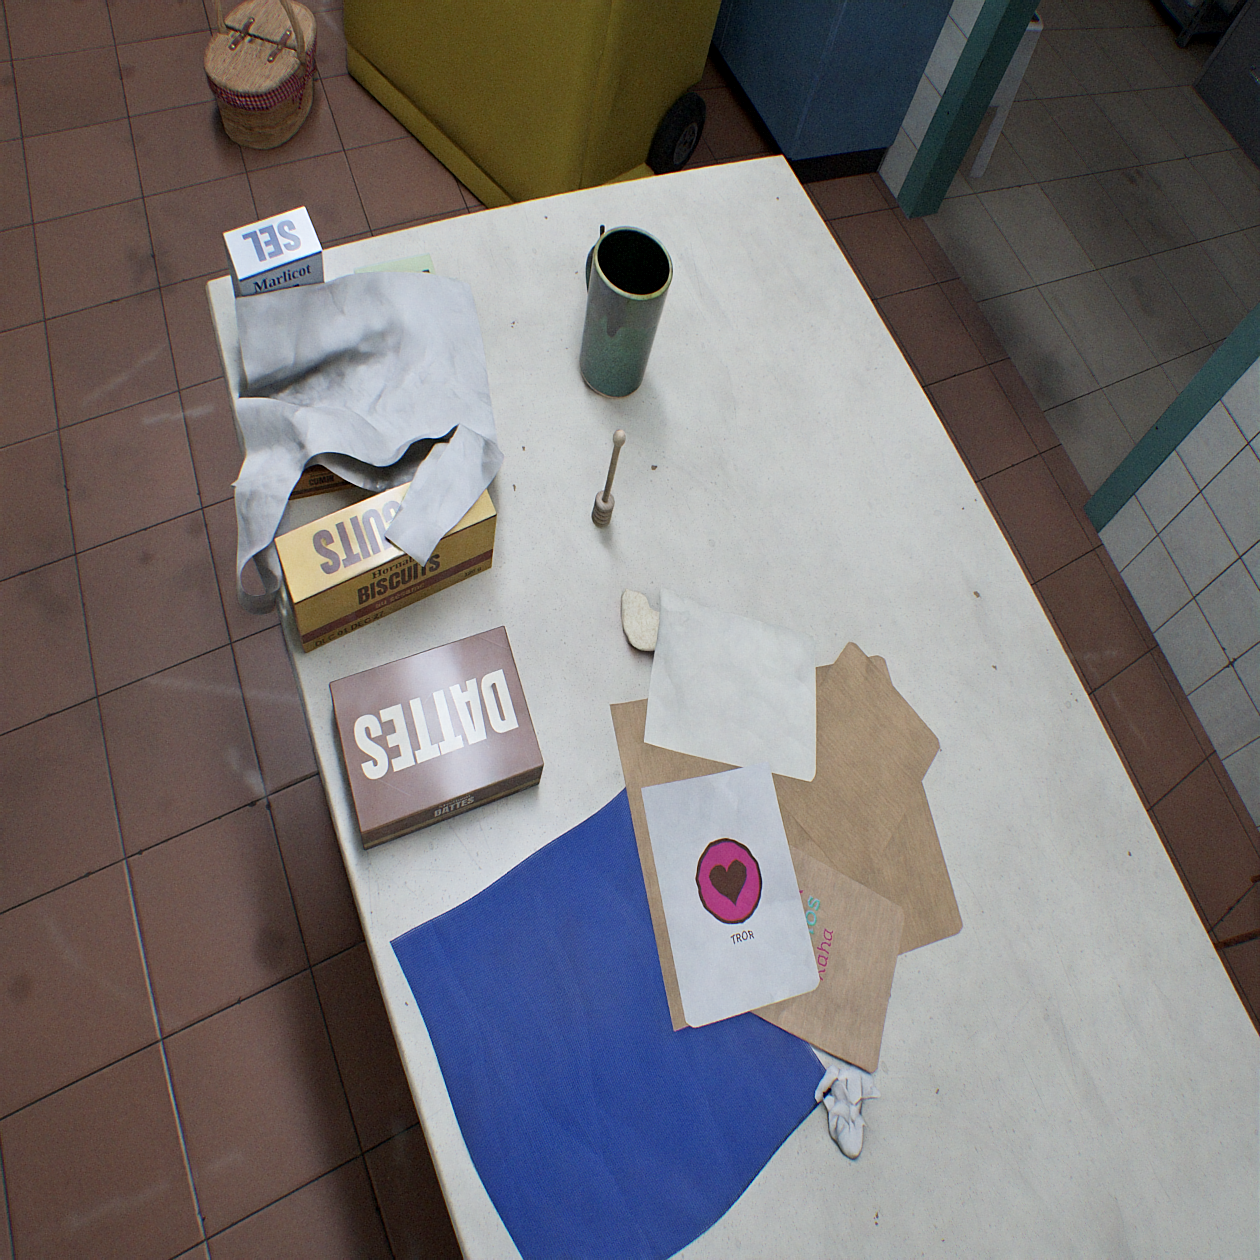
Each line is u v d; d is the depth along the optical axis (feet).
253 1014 4.205
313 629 2.388
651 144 7.090
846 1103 2.267
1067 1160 2.366
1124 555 6.772
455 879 2.311
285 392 2.765
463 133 6.480
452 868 2.321
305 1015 4.266
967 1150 2.319
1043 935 2.639
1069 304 8.172
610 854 2.433
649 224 3.490
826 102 7.120
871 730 2.781
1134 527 6.623
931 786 2.759
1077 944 2.653
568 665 2.636
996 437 7.116
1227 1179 2.447
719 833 2.523
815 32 6.693
